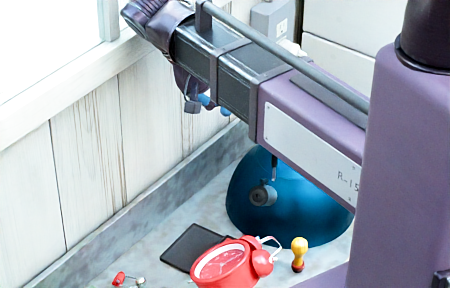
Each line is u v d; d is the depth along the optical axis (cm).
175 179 167.4
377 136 70.3
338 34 180.0
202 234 166.3
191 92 140.4
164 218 169.5
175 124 163.3
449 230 67.0
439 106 62.6
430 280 70.4
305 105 108.6
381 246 74.7
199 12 123.0
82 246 150.9
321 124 105.7
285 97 109.9
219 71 119.6
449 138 62.6
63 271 148.8
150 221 165.8
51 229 144.8
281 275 158.7
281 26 172.3
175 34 126.4
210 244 164.2
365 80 181.7
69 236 149.4
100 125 145.0
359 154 101.6
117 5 136.6
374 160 71.7
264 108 113.0
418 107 64.6
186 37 124.5
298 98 109.8
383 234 73.9
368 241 76.3
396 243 72.6
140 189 162.0
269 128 113.6
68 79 131.7
